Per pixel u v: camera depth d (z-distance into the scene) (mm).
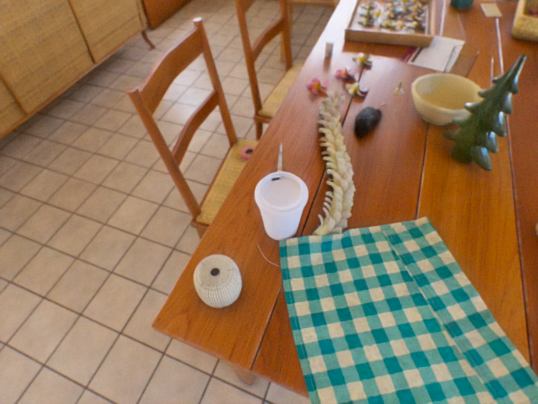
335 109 812
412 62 983
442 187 674
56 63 1956
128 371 1169
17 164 1906
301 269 574
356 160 737
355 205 658
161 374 1157
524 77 902
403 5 1207
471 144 666
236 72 2413
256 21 2945
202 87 2312
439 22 1137
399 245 592
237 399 1096
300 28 2808
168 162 852
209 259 519
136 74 2476
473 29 1091
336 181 663
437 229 612
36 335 1269
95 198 1703
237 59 2533
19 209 1685
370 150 755
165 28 2961
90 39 2129
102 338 1248
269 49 2605
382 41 1056
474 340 485
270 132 816
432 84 824
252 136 1946
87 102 2274
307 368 475
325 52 1031
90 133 2052
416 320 509
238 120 2051
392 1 1188
